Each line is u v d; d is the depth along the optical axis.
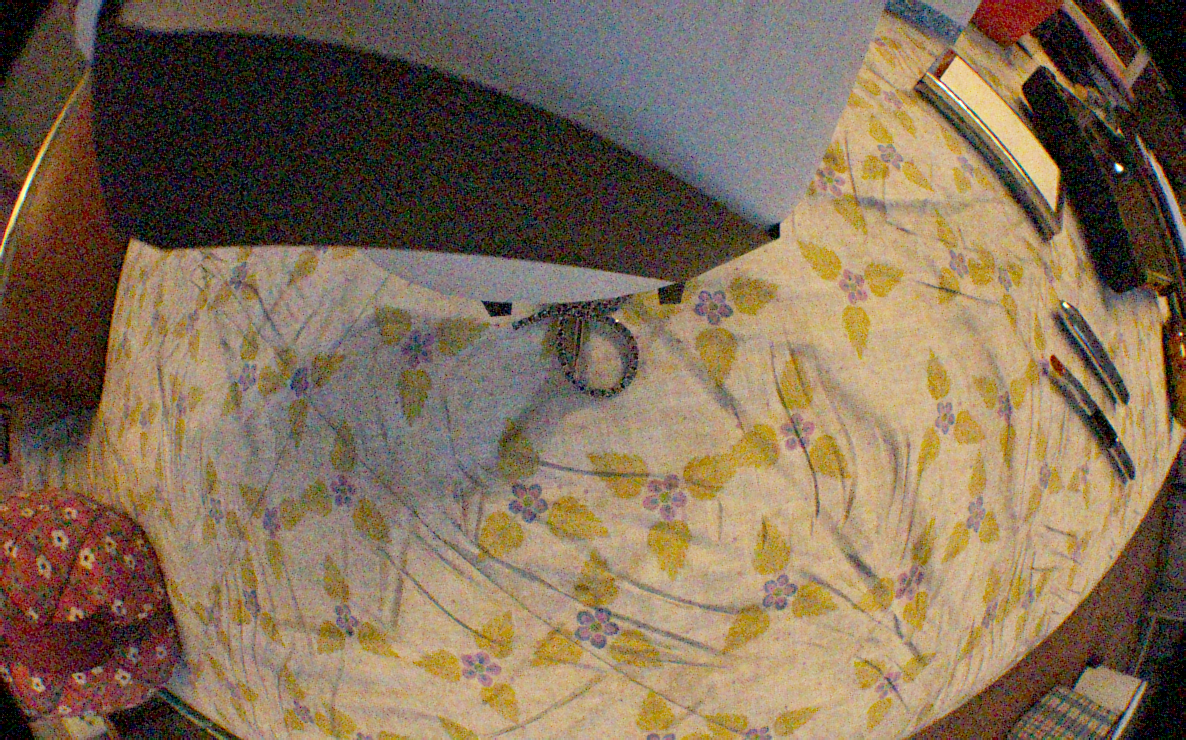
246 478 0.113
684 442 0.101
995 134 0.092
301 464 0.111
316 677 0.098
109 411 0.129
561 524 0.100
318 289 0.122
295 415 0.114
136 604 0.081
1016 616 0.077
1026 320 0.094
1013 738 0.338
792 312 0.105
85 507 0.075
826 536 0.094
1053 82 0.066
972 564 0.087
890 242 0.104
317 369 0.115
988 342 0.095
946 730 0.455
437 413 0.108
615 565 0.098
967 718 0.448
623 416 0.103
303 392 0.114
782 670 0.089
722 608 0.093
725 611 0.093
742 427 0.100
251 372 0.119
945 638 0.082
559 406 0.105
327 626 0.103
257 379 0.119
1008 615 0.079
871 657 0.085
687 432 0.101
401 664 0.098
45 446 0.151
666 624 0.094
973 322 0.097
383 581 0.102
